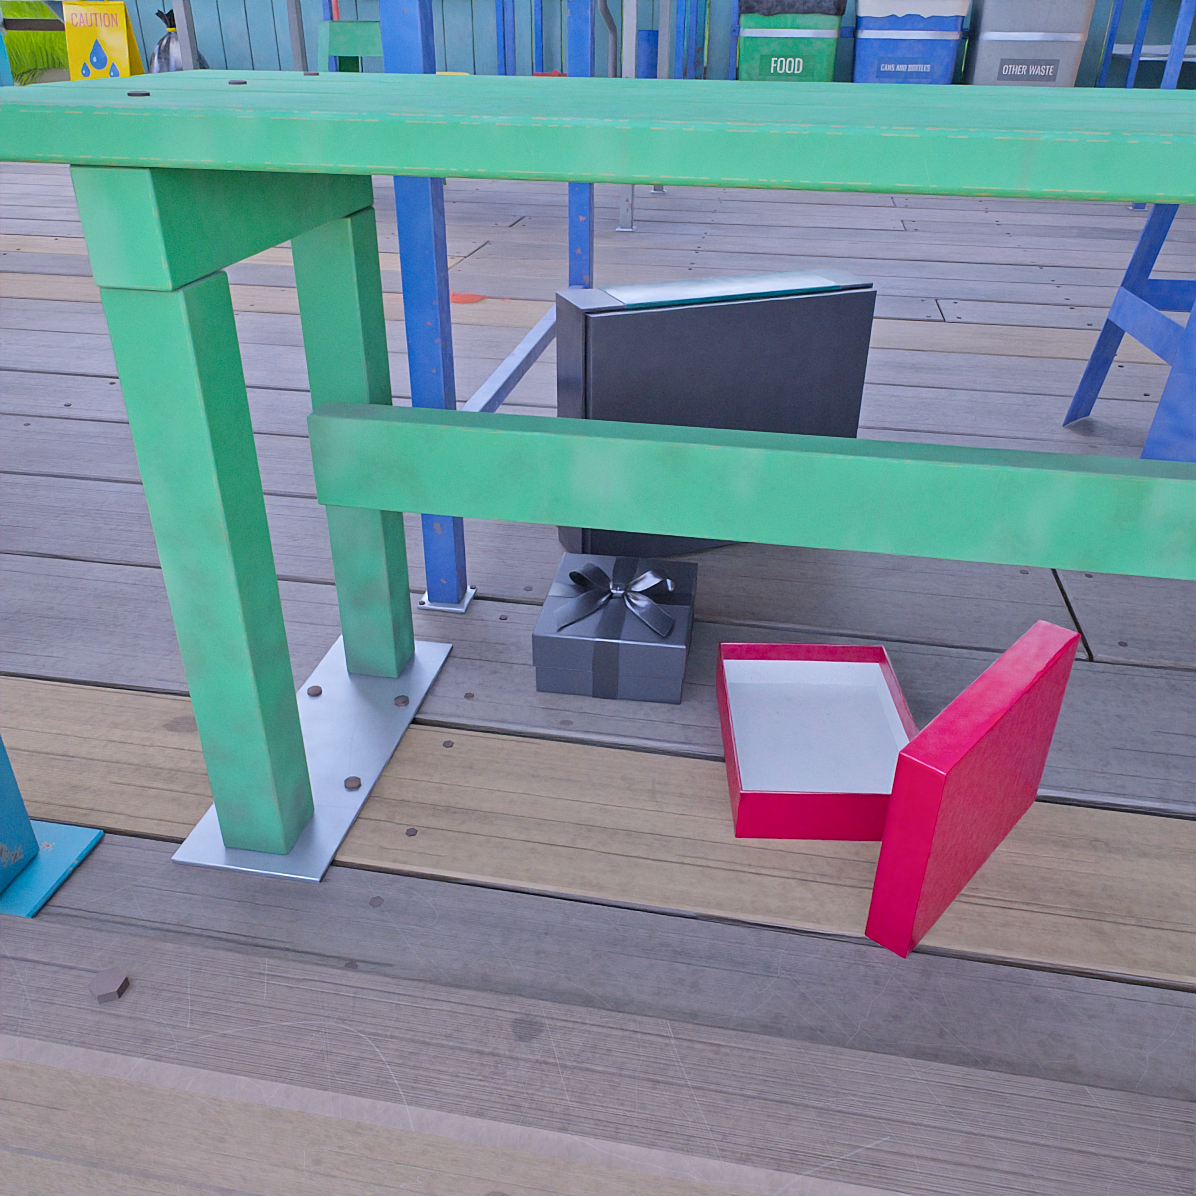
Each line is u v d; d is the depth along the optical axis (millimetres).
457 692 828
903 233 2604
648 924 619
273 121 426
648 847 677
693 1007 567
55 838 668
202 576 563
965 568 1025
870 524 597
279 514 1120
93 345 1668
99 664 858
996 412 1430
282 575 1000
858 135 390
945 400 1472
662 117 403
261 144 431
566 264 2248
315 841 671
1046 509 574
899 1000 573
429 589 937
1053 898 641
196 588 568
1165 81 2782
